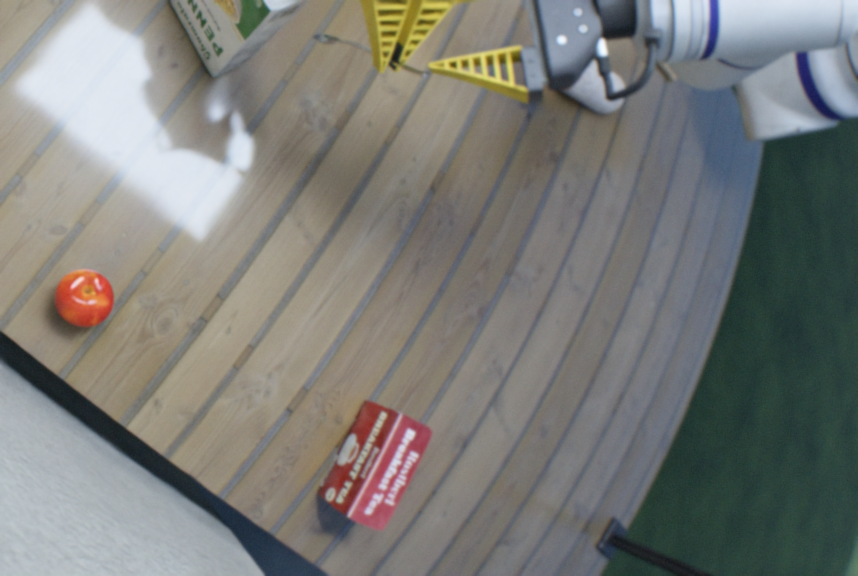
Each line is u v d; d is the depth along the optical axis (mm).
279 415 620
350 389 622
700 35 226
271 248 634
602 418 617
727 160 649
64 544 307
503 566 603
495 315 629
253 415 621
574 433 616
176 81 647
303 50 651
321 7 655
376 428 568
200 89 646
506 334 627
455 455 616
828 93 334
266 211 637
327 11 655
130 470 621
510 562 603
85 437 628
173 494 651
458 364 624
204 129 643
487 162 643
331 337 627
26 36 650
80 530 345
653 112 652
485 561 604
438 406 621
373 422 579
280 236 635
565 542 604
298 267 632
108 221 635
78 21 651
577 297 630
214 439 619
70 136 642
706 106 655
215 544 542
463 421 619
